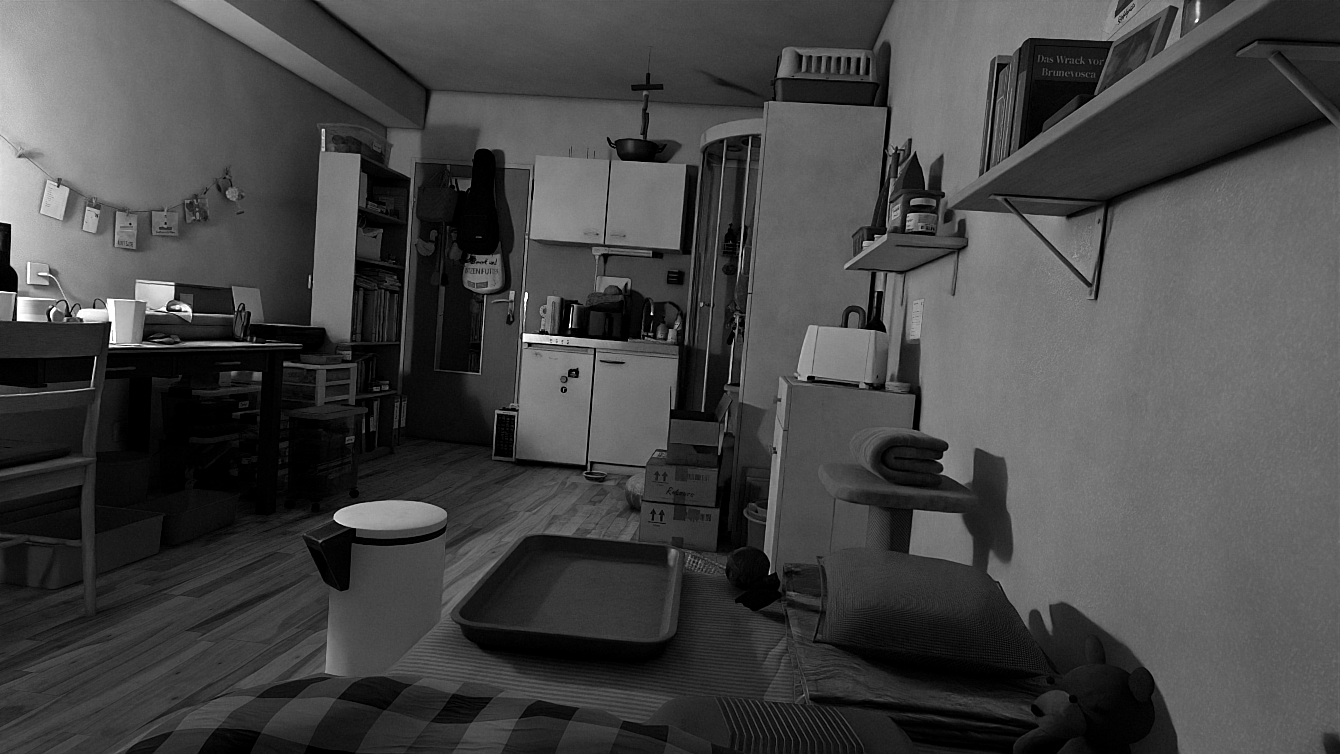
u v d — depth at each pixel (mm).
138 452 2920
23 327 1744
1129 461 981
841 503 2167
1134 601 940
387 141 5186
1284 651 683
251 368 2894
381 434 4489
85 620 2004
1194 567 825
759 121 4058
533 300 5136
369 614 1657
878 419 2145
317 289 4036
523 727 474
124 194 3083
